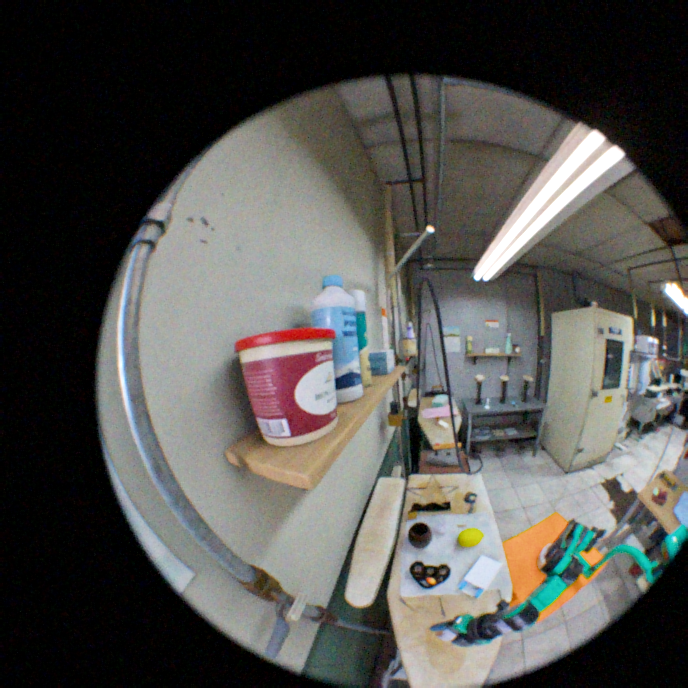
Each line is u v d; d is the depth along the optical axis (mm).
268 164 94
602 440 1468
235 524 128
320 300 277
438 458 1027
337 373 311
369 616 366
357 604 206
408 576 390
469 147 398
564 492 1414
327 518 363
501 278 2185
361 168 465
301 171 181
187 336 102
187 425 102
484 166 538
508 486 1758
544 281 2099
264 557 147
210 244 94
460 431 2791
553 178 269
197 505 84
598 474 1434
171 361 83
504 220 1137
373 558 348
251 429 207
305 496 306
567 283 2036
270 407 160
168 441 72
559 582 93
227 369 169
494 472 2041
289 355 158
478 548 472
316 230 324
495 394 2599
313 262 345
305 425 182
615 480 1200
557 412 2013
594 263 1354
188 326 101
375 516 502
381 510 529
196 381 120
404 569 418
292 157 128
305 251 306
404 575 394
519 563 395
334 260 441
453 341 2475
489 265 1506
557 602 164
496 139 283
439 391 2403
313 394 186
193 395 115
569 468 1640
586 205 509
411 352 1543
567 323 1690
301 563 219
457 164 563
